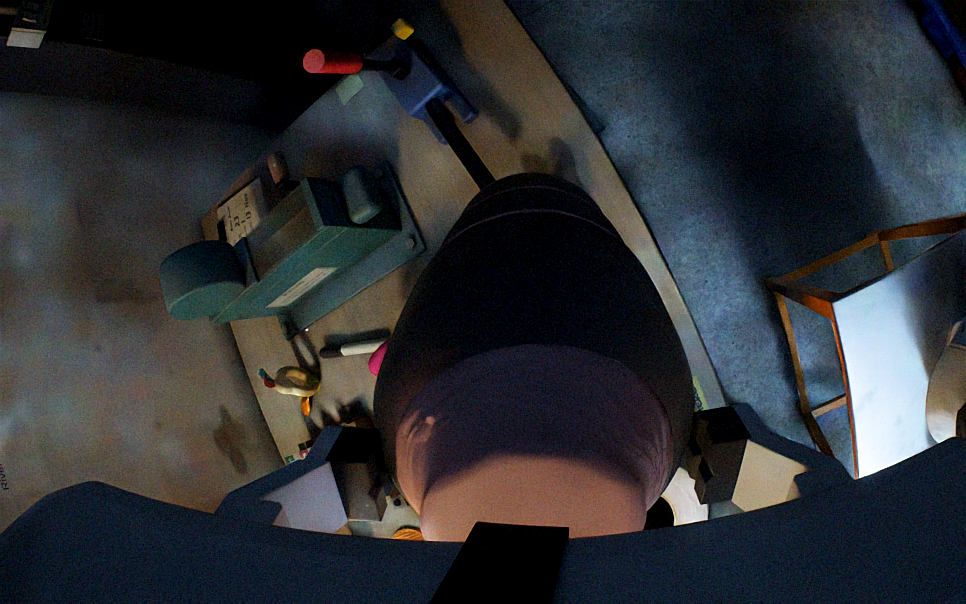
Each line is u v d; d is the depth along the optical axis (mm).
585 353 92
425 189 700
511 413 87
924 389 363
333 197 609
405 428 101
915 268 372
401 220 711
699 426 103
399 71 616
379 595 55
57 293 616
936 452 52
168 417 725
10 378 478
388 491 116
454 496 84
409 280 719
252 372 898
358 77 748
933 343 358
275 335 859
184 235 924
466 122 653
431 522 87
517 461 80
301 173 811
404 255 711
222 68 1004
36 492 438
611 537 63
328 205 594
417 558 62
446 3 669
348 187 606
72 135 728
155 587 51
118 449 611
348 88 758
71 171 710
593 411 86
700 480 99
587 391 89
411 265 716
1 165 549
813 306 556
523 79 624
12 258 545
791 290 724
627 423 88
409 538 739
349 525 809
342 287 767
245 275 644
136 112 907
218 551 61
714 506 530
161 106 970
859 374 416
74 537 56
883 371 398
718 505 527
